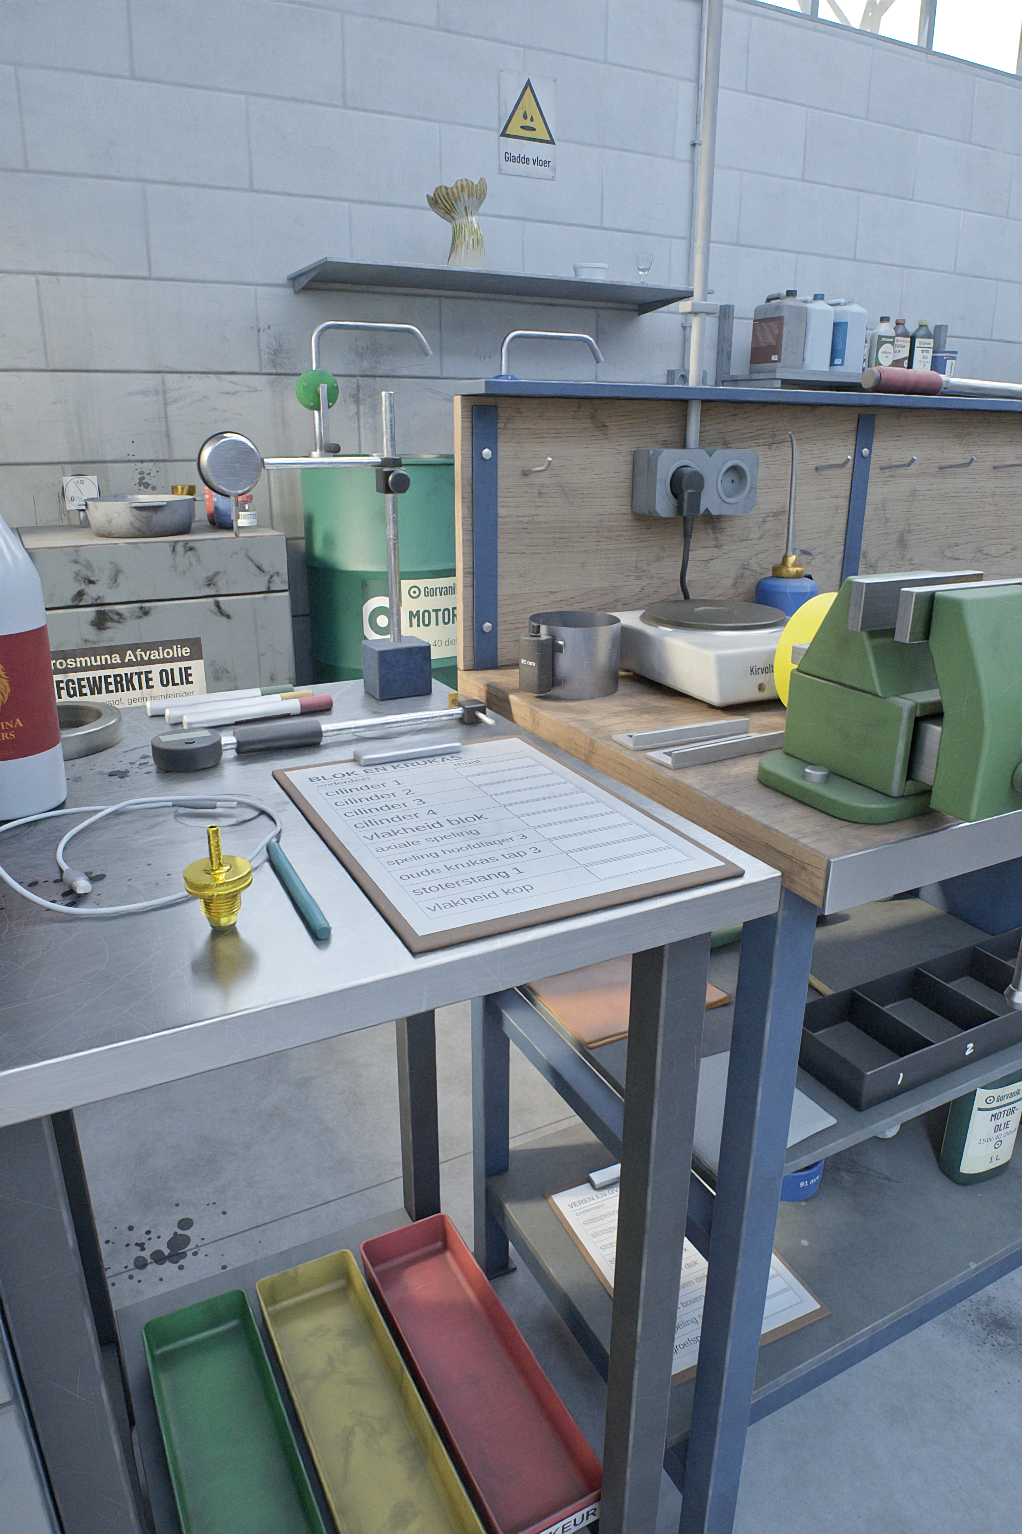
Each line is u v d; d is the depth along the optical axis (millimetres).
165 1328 1090
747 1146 787
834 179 3674
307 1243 1252
